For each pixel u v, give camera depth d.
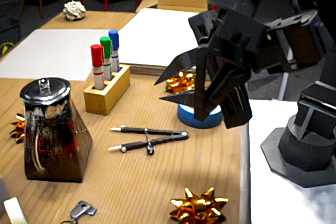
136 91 0.790
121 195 0.524
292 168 0.694
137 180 0.553
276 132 0.800
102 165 0.580
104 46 0.678
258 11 3.837
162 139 0.630
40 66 0.890
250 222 0.488
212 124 0.676
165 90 0.798
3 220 0.464
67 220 0.476
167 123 0.689
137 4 3.666
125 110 0.723
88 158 0.593
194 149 0.624
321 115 0.653
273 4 4.163
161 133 0.658
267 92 2.249
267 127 0.831
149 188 0.539
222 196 0.528
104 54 0.688
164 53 0.892
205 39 0.355
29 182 0.535
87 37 1.067
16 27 2.248
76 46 1.005
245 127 0.685
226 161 0.598
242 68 0.290
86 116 0.700
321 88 0.643
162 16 1.153
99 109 0.697
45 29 1.132
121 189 0.535
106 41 0.672
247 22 0.247
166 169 0.577
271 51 0.364
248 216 0.495
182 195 0.529
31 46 1.007
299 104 0.677
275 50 0.359
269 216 0.597
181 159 0.600
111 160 0.591
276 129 0.810
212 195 0.497
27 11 3.689
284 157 0.715
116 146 0.624
